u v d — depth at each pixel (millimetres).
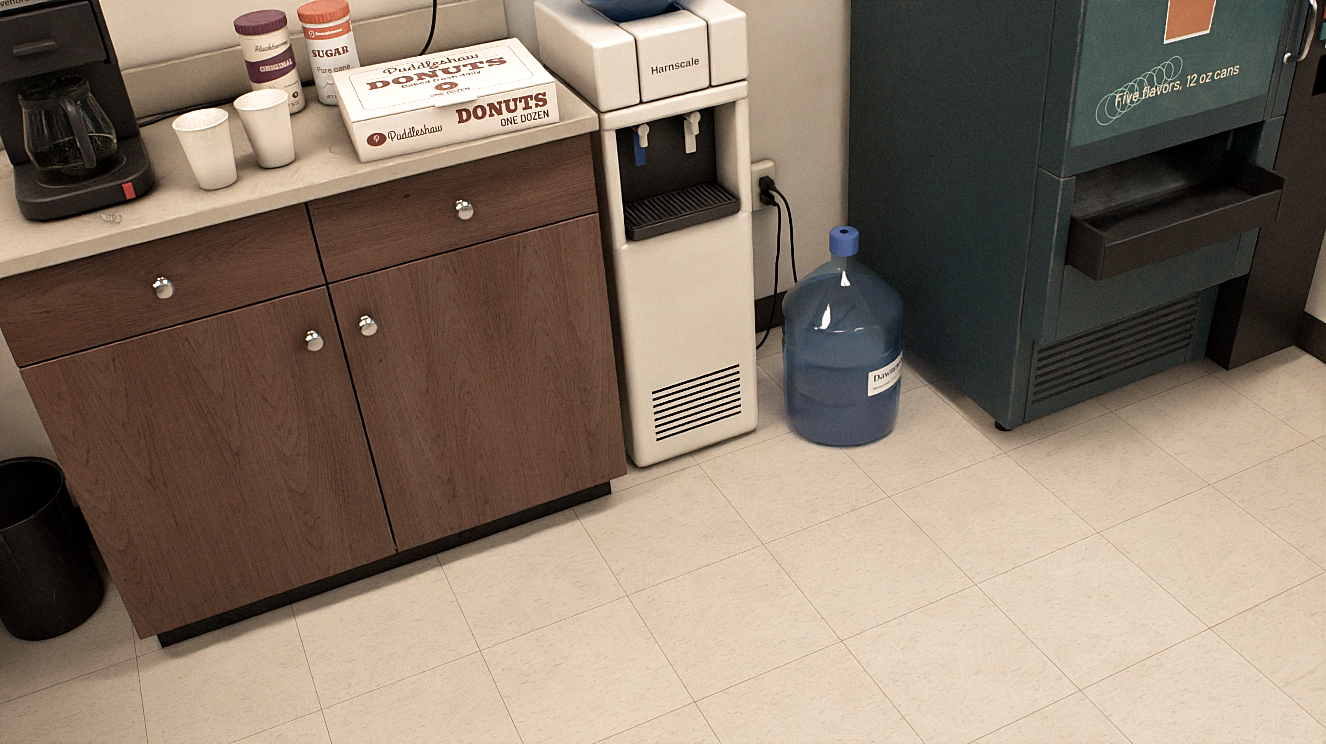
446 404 2255
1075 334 2569
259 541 2227
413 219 2039
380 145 1953
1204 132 2325
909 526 2489
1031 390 2599
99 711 2207
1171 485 2539
